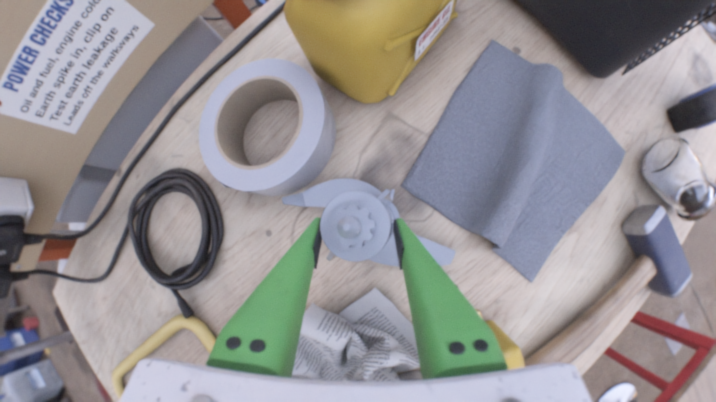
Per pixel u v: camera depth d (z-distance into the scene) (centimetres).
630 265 21.7
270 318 8.0
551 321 22.6
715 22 78.9
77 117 21.1
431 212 24.6
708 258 87.3
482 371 6.6
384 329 24.5
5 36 10.5
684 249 90.6
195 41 31.1
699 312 86.3
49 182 22.5
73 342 131.7
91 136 24.2
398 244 13.5
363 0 14.1
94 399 128.0
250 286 26.3
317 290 25.5
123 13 17.7
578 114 23.0
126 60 21.7
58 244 31.4
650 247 18.5
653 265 18.7
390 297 24.7
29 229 23.0
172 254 27.6
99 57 18.9
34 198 21.6
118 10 17.1
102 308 29.0
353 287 25.1
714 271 86.0
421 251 12.0
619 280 20.5
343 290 25.2
